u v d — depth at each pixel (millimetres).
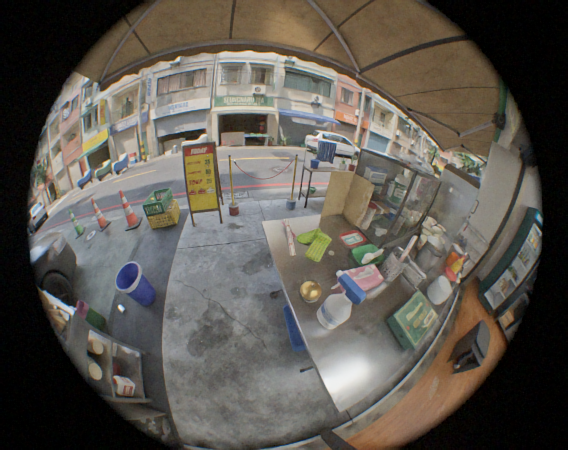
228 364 642
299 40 804
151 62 488
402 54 546
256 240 1803
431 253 506
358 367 250
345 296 294
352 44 710
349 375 232
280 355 764
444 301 367
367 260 597
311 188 2638
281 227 817
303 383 569
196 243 1622
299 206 2613
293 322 1009
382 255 643
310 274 571
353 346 317
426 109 1435
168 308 881
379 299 461
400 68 804
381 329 351
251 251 1643
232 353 726
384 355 264
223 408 312
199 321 883
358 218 834
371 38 512
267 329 941
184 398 274
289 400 446
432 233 817
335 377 233
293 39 790
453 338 457
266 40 804
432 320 275
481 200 781
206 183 1736
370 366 243
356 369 245
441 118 1414
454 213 785
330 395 182
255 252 1637
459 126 1208
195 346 691
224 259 1493
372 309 428
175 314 861
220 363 634
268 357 743
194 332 788
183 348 640
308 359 740
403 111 1897
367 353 286
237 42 751
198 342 728
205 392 390
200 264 1380
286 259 630
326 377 237
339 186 839
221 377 538
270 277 1379
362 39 576
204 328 844
